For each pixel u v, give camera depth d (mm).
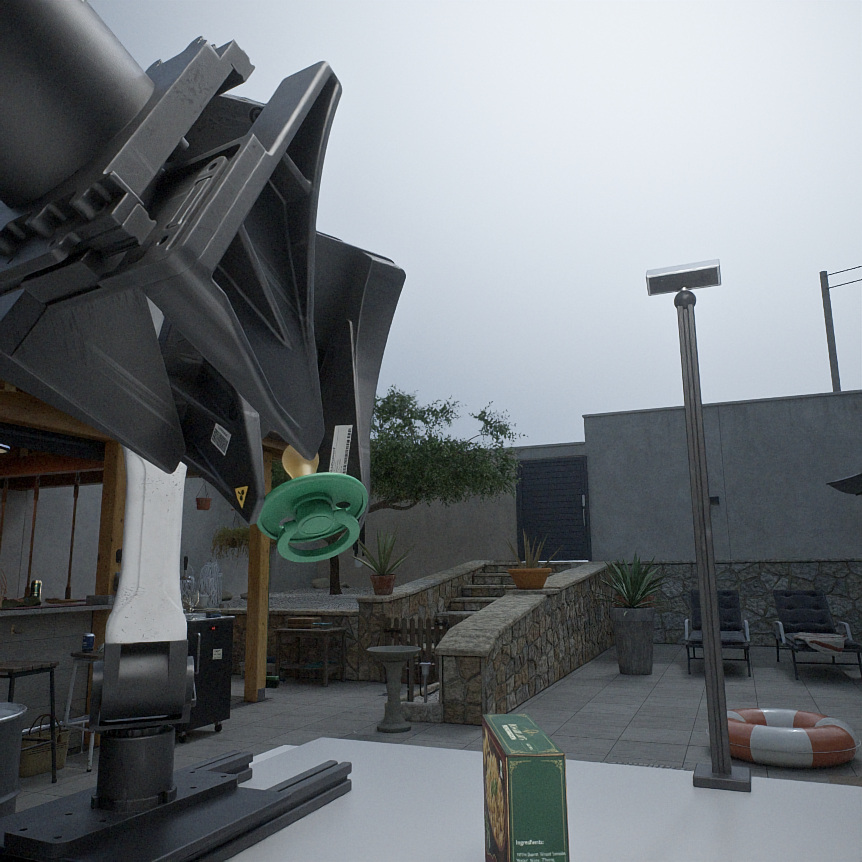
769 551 10923
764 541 10971
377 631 7655
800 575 10454
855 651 7112
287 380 228
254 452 272
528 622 6596
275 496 267
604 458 12096
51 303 202
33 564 8274
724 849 634
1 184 200
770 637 10478
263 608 6663
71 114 190
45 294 201
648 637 7894
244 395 215
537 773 445
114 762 616
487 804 539
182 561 10372
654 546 11565
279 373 224
